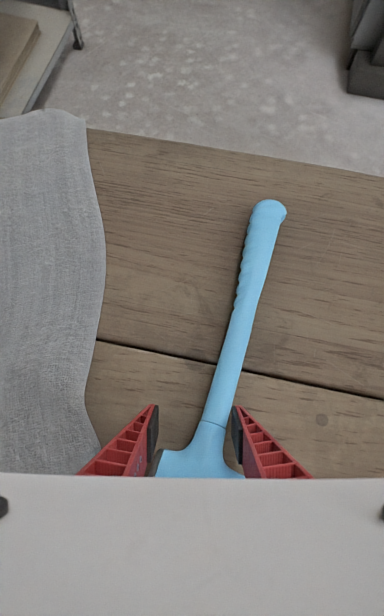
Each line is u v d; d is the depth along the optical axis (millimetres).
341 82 1460
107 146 266
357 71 1345
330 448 195
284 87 1449
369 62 1358
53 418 198
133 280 230
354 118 1391
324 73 1478
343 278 229
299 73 1478
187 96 1435
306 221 243
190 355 214
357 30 1330
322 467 192
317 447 195
